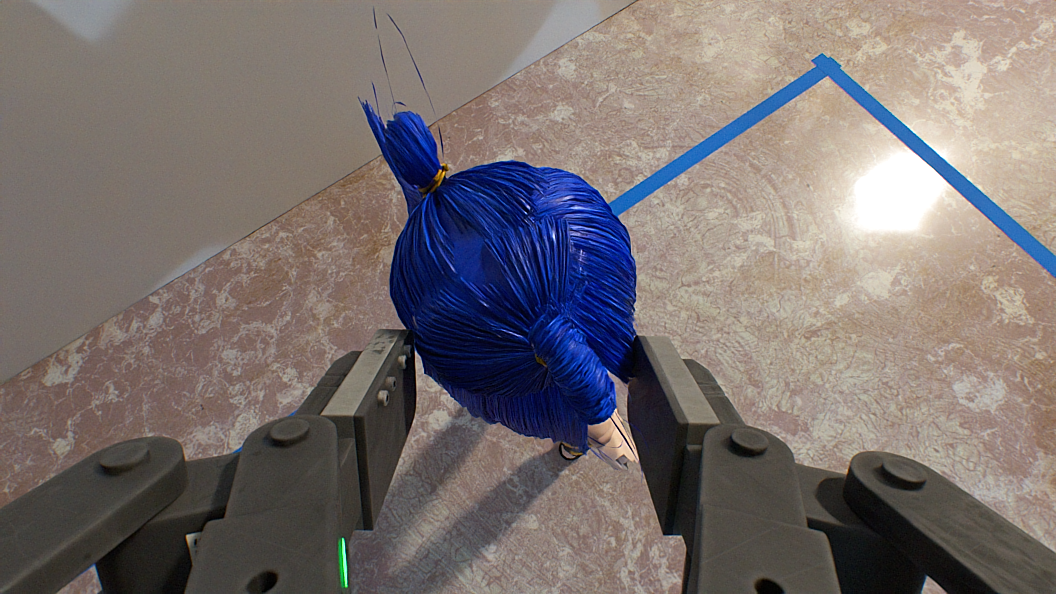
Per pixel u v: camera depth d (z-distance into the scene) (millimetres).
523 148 455
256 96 352
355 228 442
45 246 350
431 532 360
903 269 394
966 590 57
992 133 425
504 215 105
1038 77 438
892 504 66
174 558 68
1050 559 58
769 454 75
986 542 61
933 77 446
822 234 408
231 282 434
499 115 468
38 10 253
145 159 342
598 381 88
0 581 51
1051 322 374
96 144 317
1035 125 424
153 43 292
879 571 69
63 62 275
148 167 348
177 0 283
